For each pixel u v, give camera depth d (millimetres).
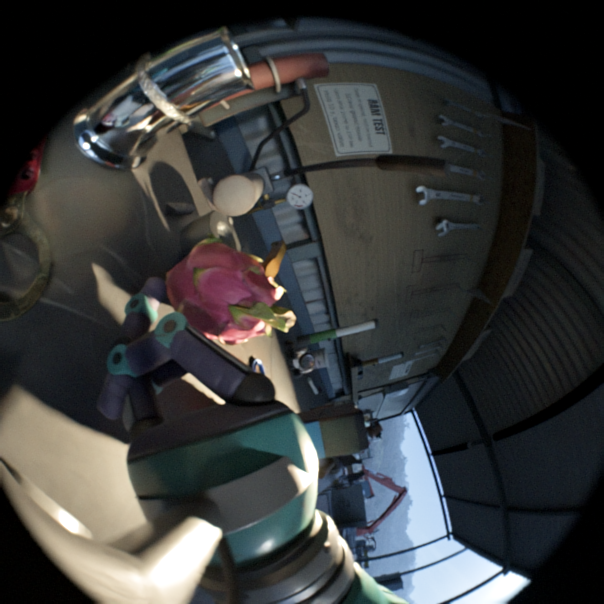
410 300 771
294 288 703
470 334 871
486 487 948
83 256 52
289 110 213
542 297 434
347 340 970
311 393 760
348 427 116
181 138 126
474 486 1157
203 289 91
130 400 53
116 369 51
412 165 141
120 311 85
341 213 471
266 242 545
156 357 60
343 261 609
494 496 772
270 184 335
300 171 308
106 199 58
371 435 2238
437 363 1348
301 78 87
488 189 300
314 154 325
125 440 68
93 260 61
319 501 3661
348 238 540
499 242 444
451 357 1140
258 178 256
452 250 552
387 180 377
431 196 366
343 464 1039
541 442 417
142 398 57
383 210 458
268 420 50
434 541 1356
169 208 125
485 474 1020
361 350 1058
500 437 813
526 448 561
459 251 551
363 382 1422
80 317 54
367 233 525
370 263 618
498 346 932
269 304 98
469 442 1285
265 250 539
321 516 52
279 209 527
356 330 686
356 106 195
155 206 113
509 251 406
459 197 346
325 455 115
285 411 57
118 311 83
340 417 119
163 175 114
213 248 103
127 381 55
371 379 1397
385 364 1228
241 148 297
